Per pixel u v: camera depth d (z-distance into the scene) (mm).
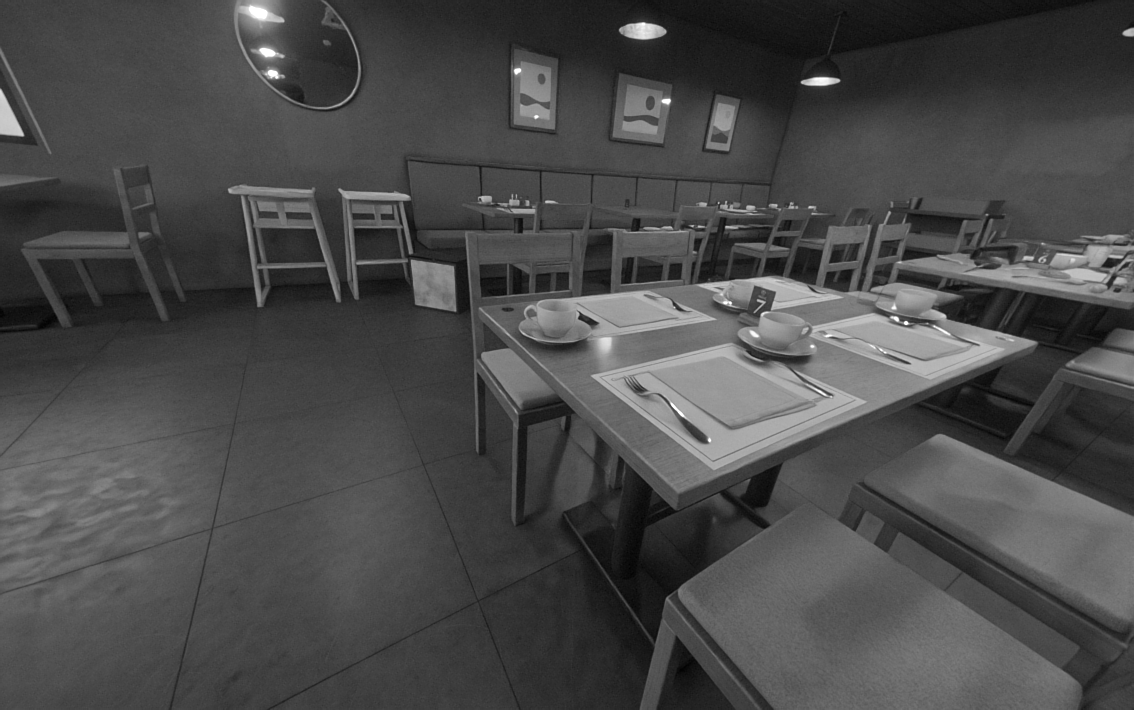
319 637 991
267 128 2964
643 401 638
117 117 2619
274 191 2562
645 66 4262
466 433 1736
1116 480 1798
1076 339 3520
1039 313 4050
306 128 3069
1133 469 1882
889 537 1292
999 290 1958
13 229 2598
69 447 1527
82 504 1306
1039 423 2081
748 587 671
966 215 3974
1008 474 1004
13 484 1366
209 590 1080
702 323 1002
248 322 2642
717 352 840
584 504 1378
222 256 3113
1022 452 1929
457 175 3634
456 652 977
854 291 2624
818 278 2445
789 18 4081
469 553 1214
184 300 2878
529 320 847
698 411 623
